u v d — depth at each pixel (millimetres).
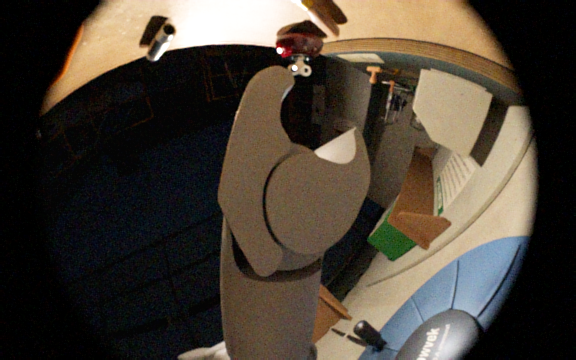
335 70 1211
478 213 123
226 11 71
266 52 2349
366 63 365
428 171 678
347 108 1343
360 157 79
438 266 194
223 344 67
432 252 259
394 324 86
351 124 1395
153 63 1234
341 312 414
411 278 286
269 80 58
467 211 168
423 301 77
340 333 296
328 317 471
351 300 624
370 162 1829
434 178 592
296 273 56
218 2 53
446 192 353
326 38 156
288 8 78
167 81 2879
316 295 54
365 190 72
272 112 51
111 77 608
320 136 1898
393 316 103
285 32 143
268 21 106
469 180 202
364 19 76
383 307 274
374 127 1541
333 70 1230
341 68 1144
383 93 1246
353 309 452
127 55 62
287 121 2695
